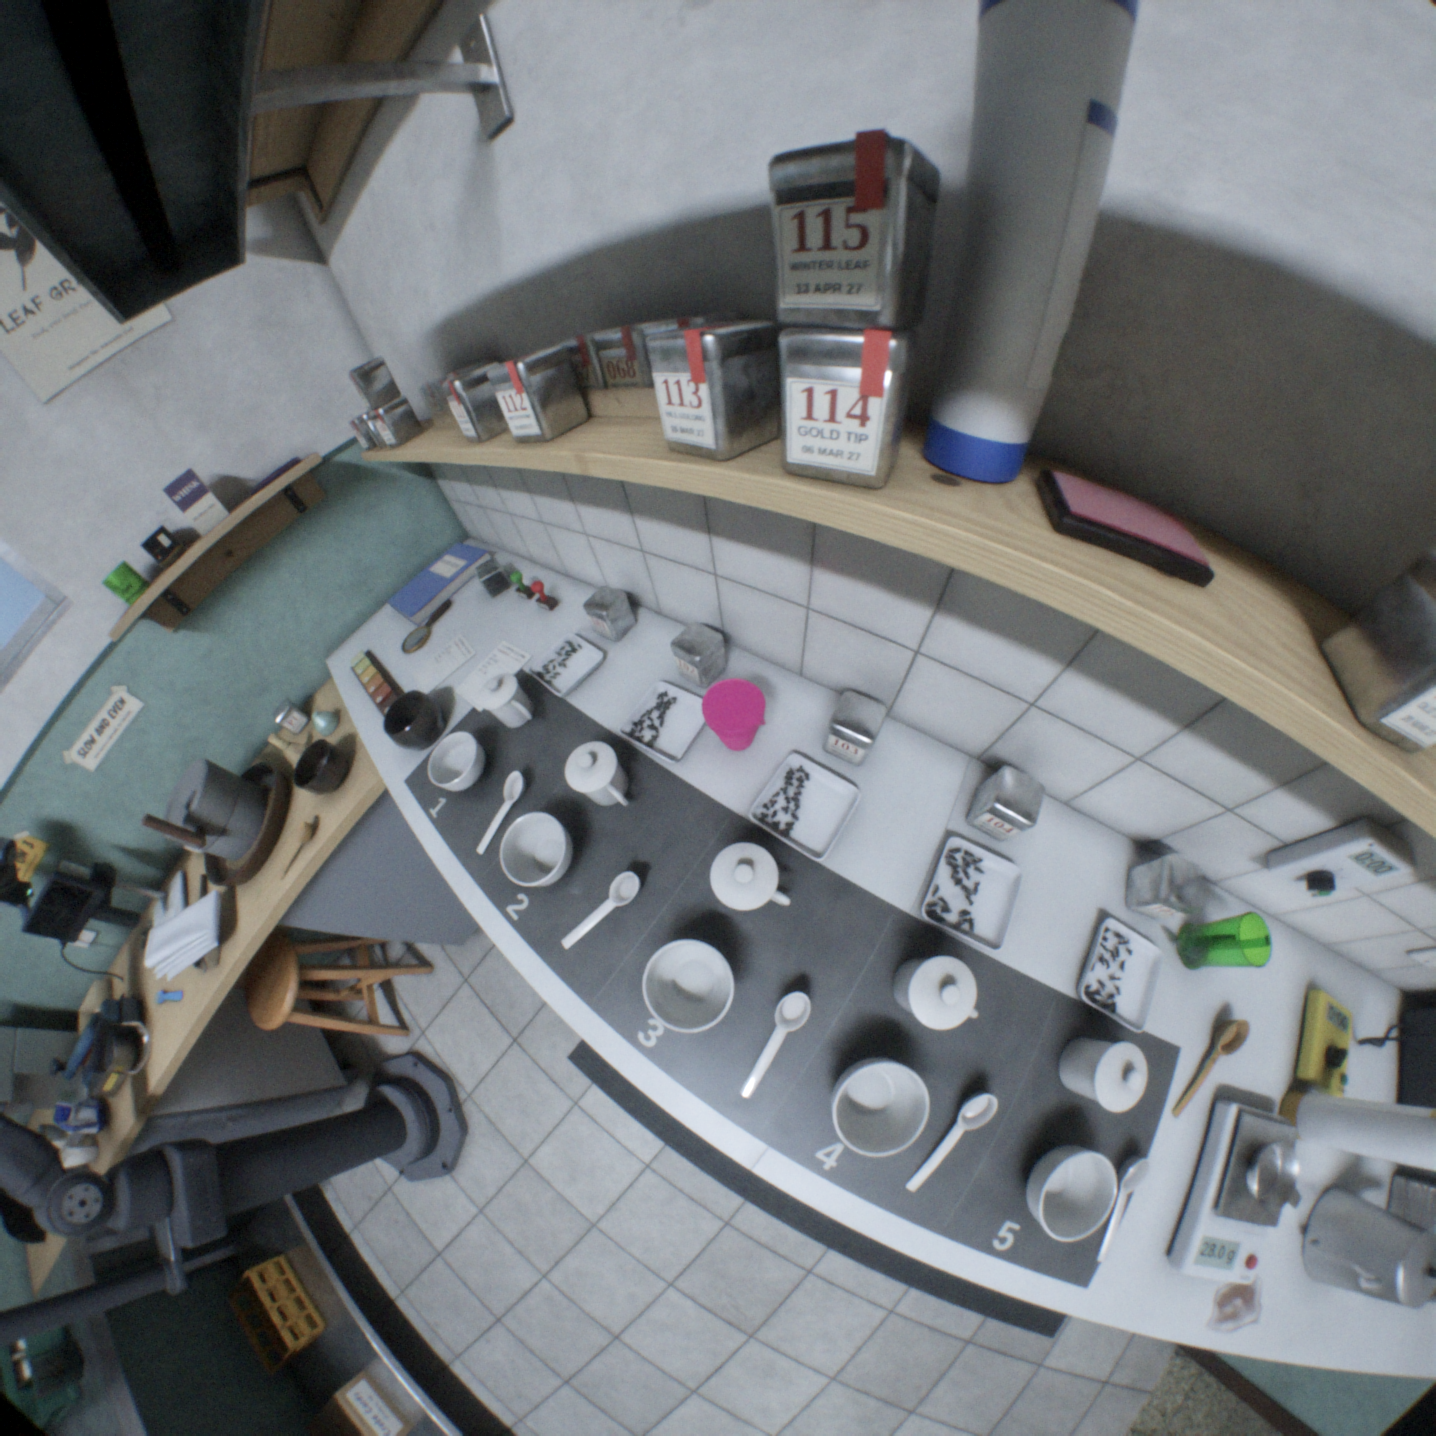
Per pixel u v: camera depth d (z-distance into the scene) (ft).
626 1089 2.881
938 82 0.225
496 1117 2.668
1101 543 0.470
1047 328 0.362
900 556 1.151
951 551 0.558
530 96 0.428
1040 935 1.133
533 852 1.580
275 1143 1.150
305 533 2.220
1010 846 1.360
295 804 2.064
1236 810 0.782
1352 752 0.214
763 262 0.697
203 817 1.461
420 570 3.261
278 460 1.804
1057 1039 0.894
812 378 0.502
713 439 0.697
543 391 0.915
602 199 0.682
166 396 0.964
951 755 1.640
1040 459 0.685
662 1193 2.221
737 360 0.589
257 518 1.828
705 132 0.458
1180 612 0.385
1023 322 0.368
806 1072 1.019
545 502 2.179
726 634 2.131
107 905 0.985
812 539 1.318
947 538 0.547
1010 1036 0.950
